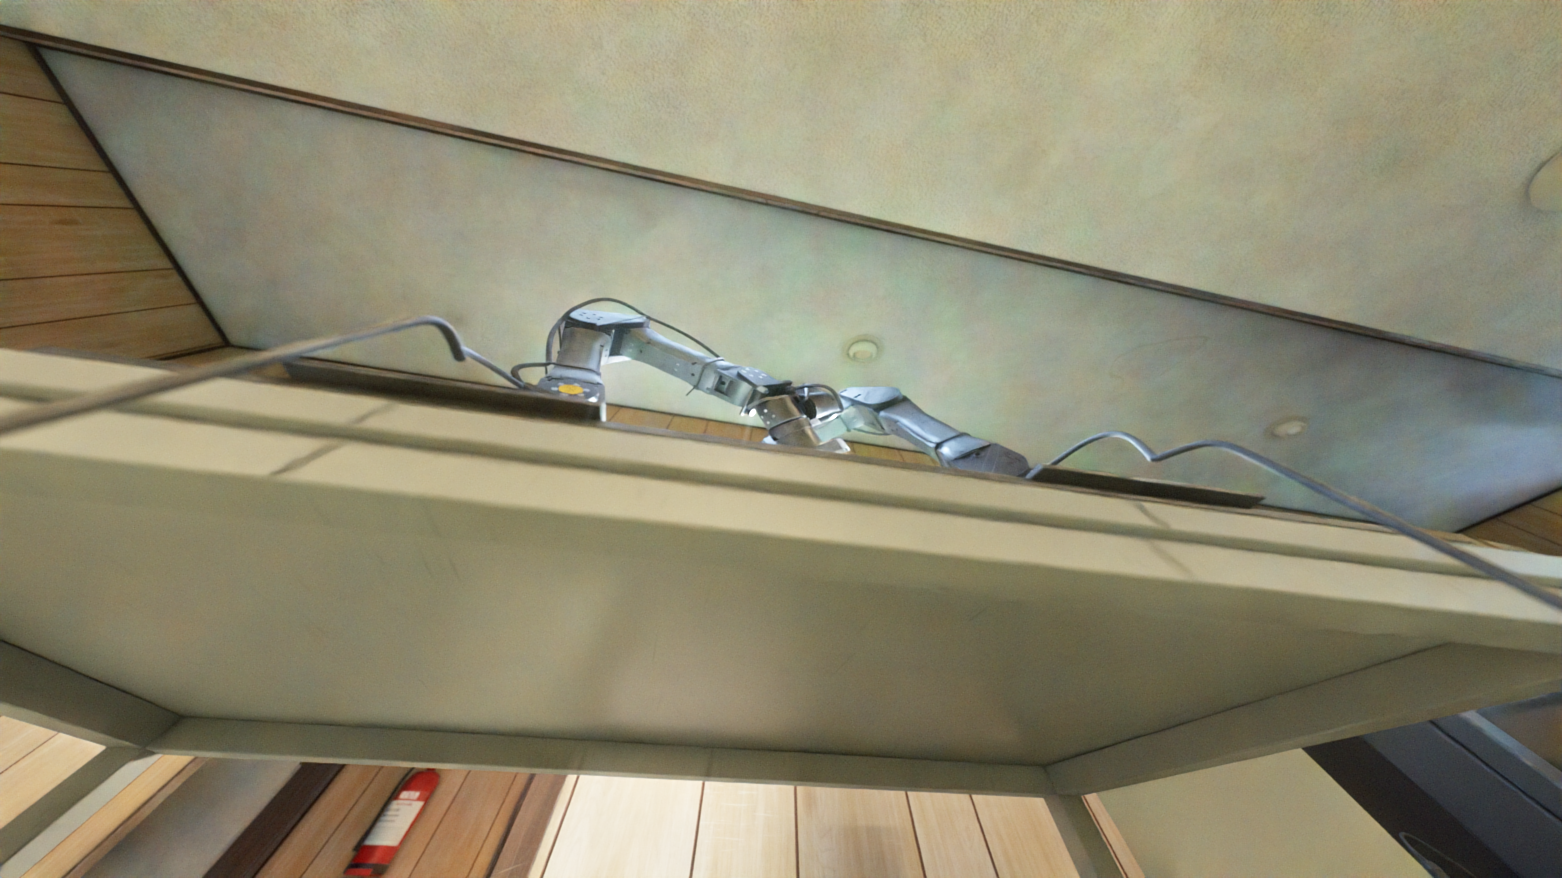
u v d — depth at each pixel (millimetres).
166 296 1653
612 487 208
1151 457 312
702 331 1822
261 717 547
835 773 616
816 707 488
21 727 943
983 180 1185
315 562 288
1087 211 1234
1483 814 648
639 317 632
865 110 1084
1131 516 256
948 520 232
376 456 198
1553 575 283
